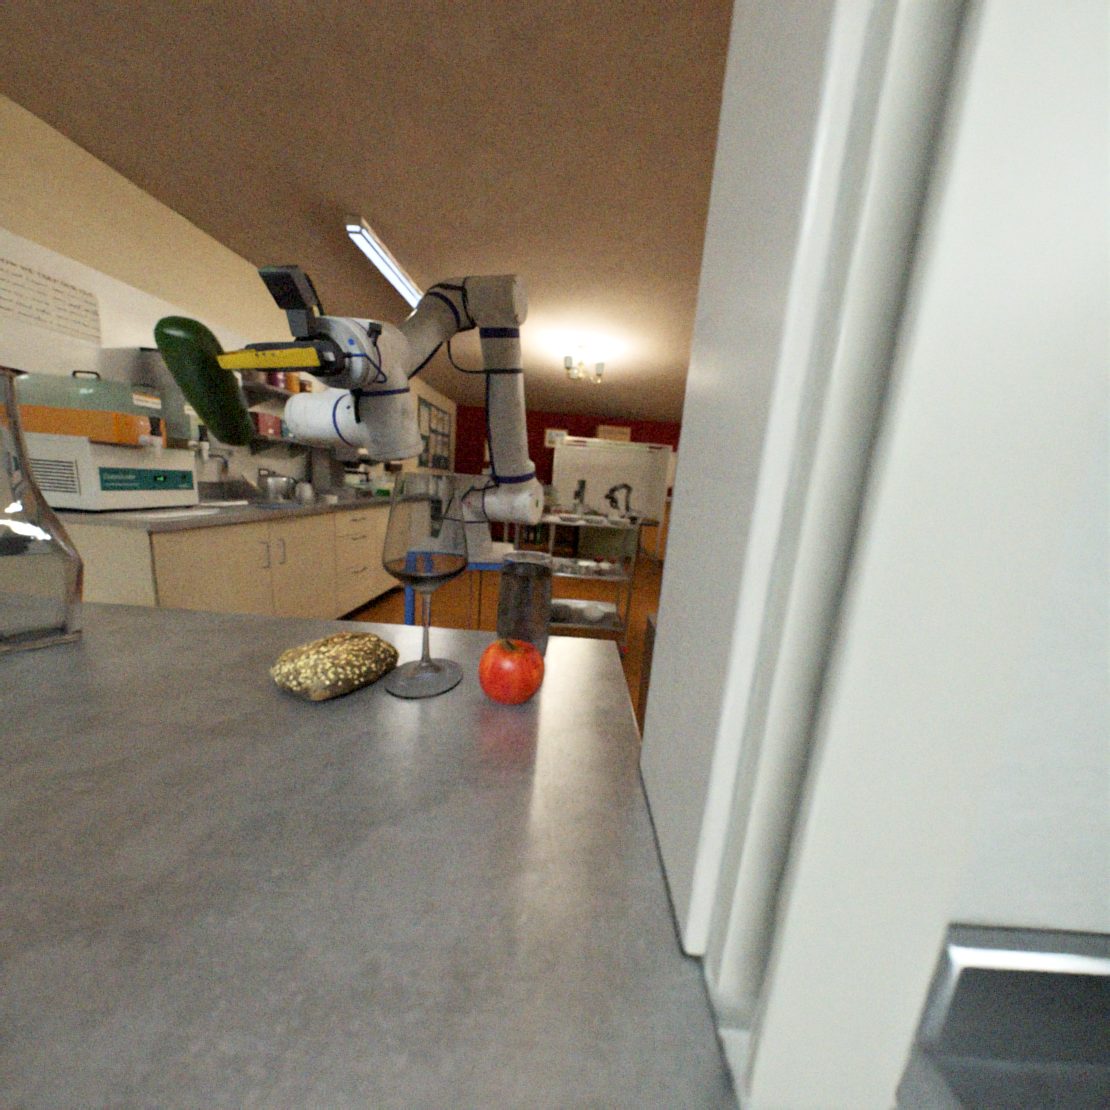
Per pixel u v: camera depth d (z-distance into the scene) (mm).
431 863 211
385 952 171
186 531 1406
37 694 326
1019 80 83
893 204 114
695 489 214
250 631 477
